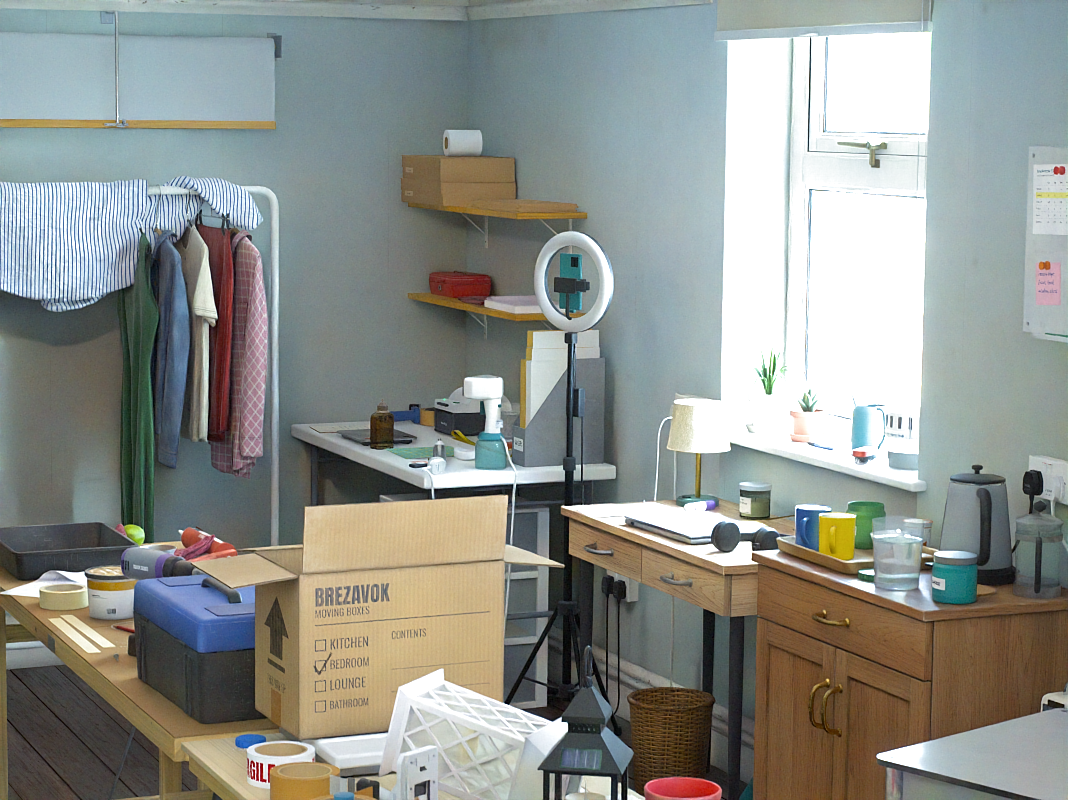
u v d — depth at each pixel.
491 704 3.685
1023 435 5.429
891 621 5.134
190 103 7.809
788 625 5.530
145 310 7.428
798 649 5.493
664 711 6.392
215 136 7.930
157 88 7.762
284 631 3.955
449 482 7.049
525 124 7.836
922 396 5.793
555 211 7.448
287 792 3.677
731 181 6.647
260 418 7.546
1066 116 5.243
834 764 5.368
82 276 7.426
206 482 8.047
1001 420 5.503
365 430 7.804
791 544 5.584
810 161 6.621
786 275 6.746
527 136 7.825
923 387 5.788
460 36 8.225
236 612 4.212
